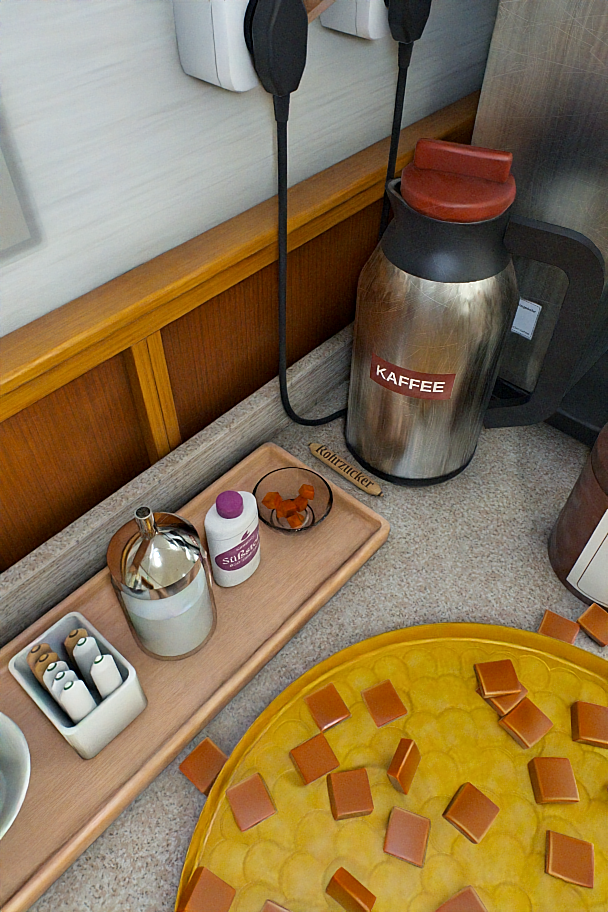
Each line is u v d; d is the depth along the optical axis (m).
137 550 0.430
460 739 0.477
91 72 0.387
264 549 0.580
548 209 0.546
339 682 0.504
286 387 0.620
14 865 0.421
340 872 0.399
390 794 0.452
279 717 0.486
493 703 0.484
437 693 0.499
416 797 0.451
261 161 0.528
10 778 0.437
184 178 0.478
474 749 0.472
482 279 0.483
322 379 0.694
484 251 0.477
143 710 0.486
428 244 0.474
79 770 0.458
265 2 0.383
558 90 0.490
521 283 0.602
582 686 0.503
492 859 0.427
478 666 0.492
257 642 0.522
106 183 0.432
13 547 0.530
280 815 0.443
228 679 0.489
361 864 0.425
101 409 0.525
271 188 0.552
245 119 0.493
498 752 0.471
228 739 0.480
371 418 0.593
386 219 0.600
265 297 0.612
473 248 0.471
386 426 0.586
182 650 0.497
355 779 0.448
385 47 0.571
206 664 0.509
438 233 0.464
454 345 0.504
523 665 0.514
